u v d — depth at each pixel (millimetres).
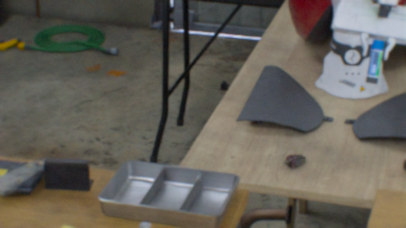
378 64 2319
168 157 4175
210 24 5378
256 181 2362
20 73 4939
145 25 5499
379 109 2641
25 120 4476
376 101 2762
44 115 4522
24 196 2152
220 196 2150
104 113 4545
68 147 4249
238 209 2110
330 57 2796
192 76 4923
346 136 2573
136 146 4261
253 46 5277
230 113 2689
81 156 4178
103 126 4427
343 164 2440
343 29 2346
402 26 2341
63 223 2056
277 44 3131
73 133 4365
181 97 4704
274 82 2760
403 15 2351
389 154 2488
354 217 3766
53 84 4825
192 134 4364
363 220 3748
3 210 2101
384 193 2132
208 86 4818
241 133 2584
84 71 4967
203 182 2178
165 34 3942
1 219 2070
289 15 3363
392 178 2381
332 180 2369
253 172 2401
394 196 2122
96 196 2153
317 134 2582
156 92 4752
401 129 2521
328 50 3090
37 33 5371
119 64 5050
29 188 2128
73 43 5244
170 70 4987
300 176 2385
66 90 4765
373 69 2318
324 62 2815
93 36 5349
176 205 2116
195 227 2033
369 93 2784
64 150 4224
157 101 4663
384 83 2845
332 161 2453
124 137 4334
